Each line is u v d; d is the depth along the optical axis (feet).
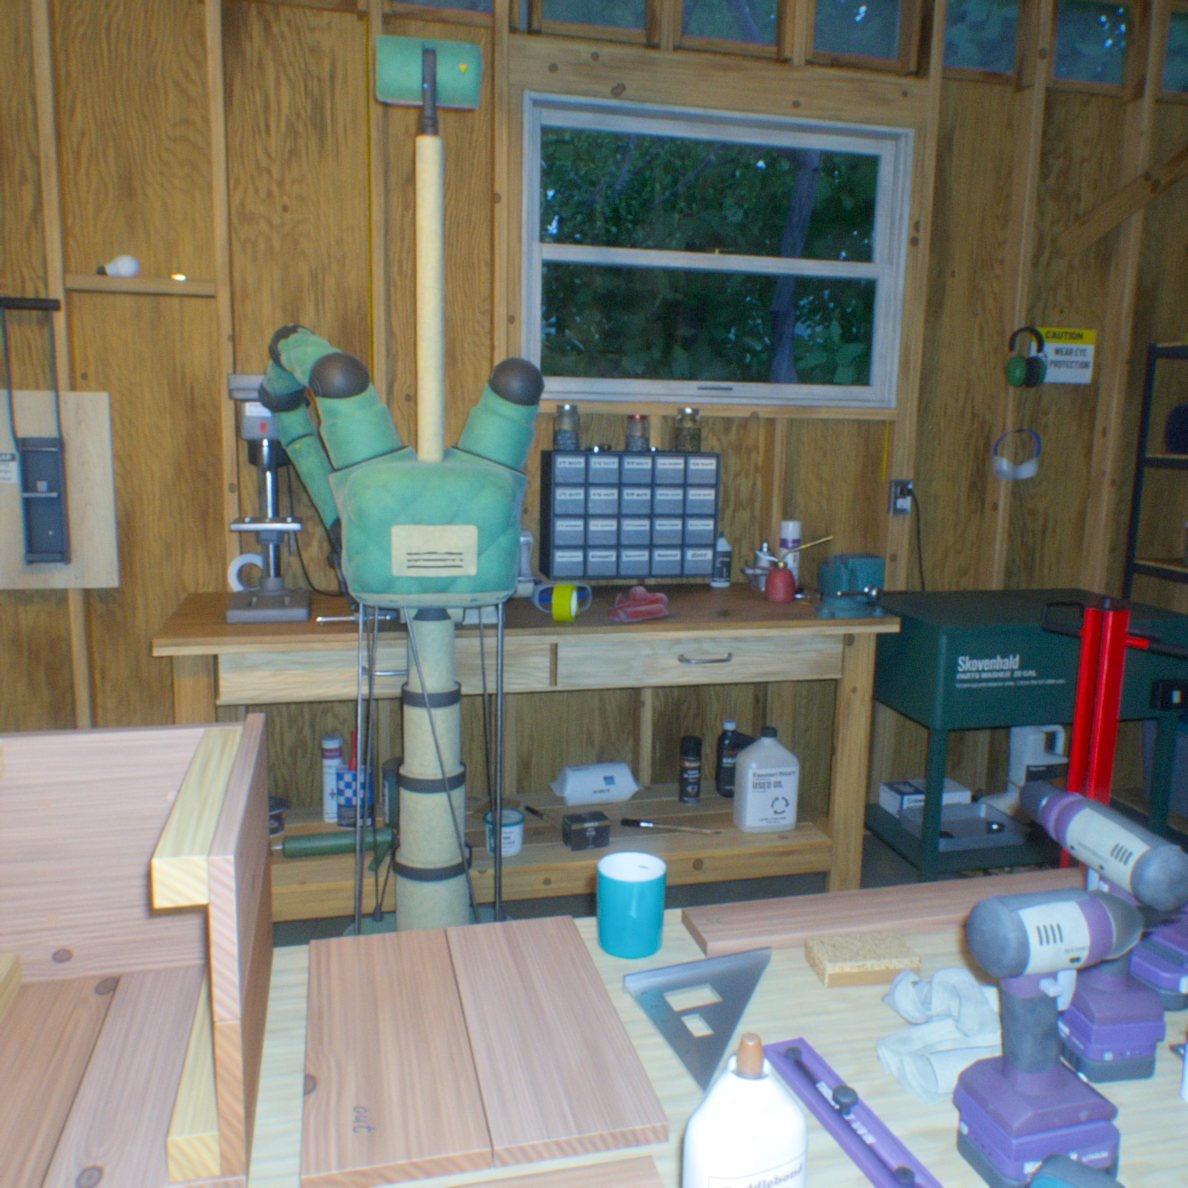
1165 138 11.429
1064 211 11.282
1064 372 11.600
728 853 9.195
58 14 8.748
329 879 8.423
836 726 9.318
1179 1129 2.984
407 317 9.825
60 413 8.749
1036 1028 2.683
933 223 10.941
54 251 8.771
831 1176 2.770
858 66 10.393
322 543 9.980
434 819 7.269
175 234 9.235
